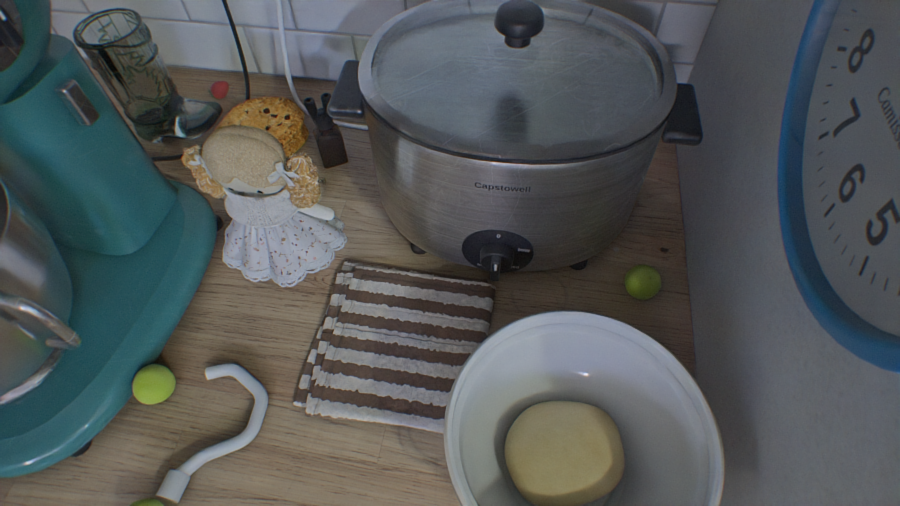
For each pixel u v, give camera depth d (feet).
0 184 1.447
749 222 1.479
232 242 1.800
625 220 1.873
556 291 1.896
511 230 1.683
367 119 1.661
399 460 1.579
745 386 1.376
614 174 1.541
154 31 2.491
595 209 1.648
